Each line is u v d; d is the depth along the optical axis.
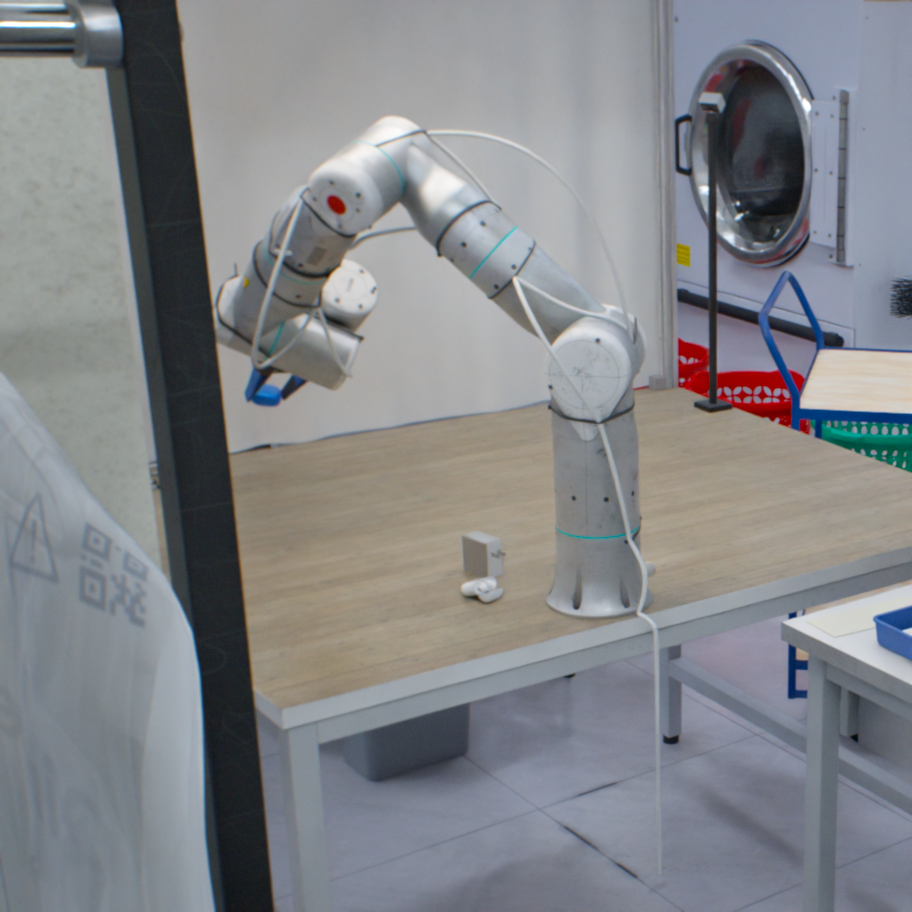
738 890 3.509
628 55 3.588
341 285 2.749
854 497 3.152
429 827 3.713
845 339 5.420
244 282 2.609
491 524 2.946
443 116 3.367
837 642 2.400
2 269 1.207
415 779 3.914
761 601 2.733
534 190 3.549
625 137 3.638
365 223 2.420
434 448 3.348
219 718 1.007
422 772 3.947
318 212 2.434
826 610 2.511
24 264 1.215
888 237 5.379
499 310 3.550
